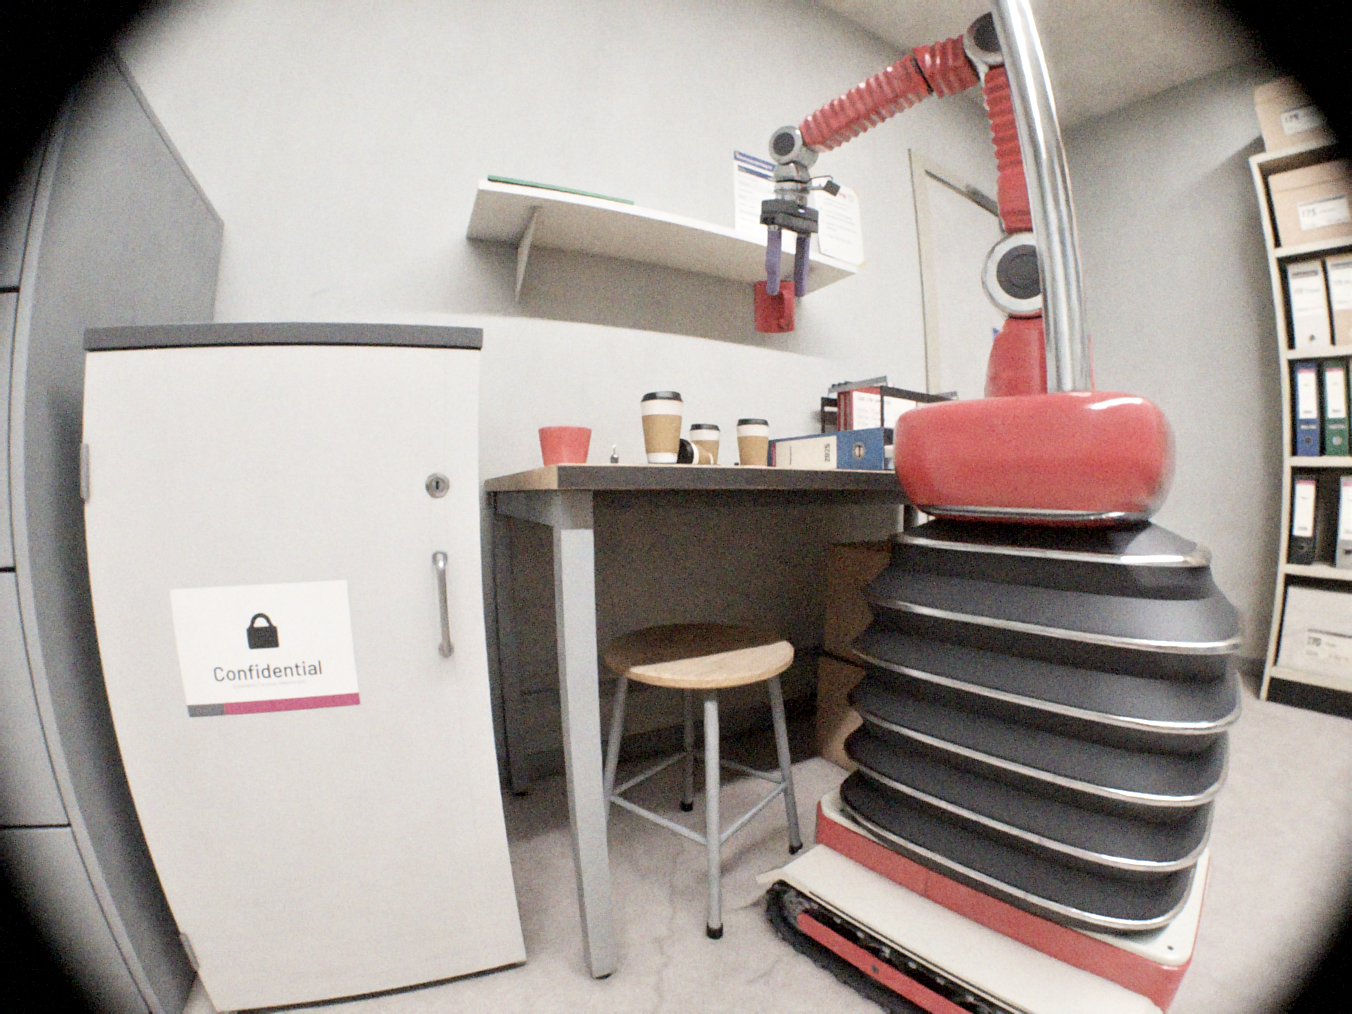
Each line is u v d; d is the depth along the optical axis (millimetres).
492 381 1195
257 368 489
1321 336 1164
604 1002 636
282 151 901
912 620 658
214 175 837
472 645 629
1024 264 588
